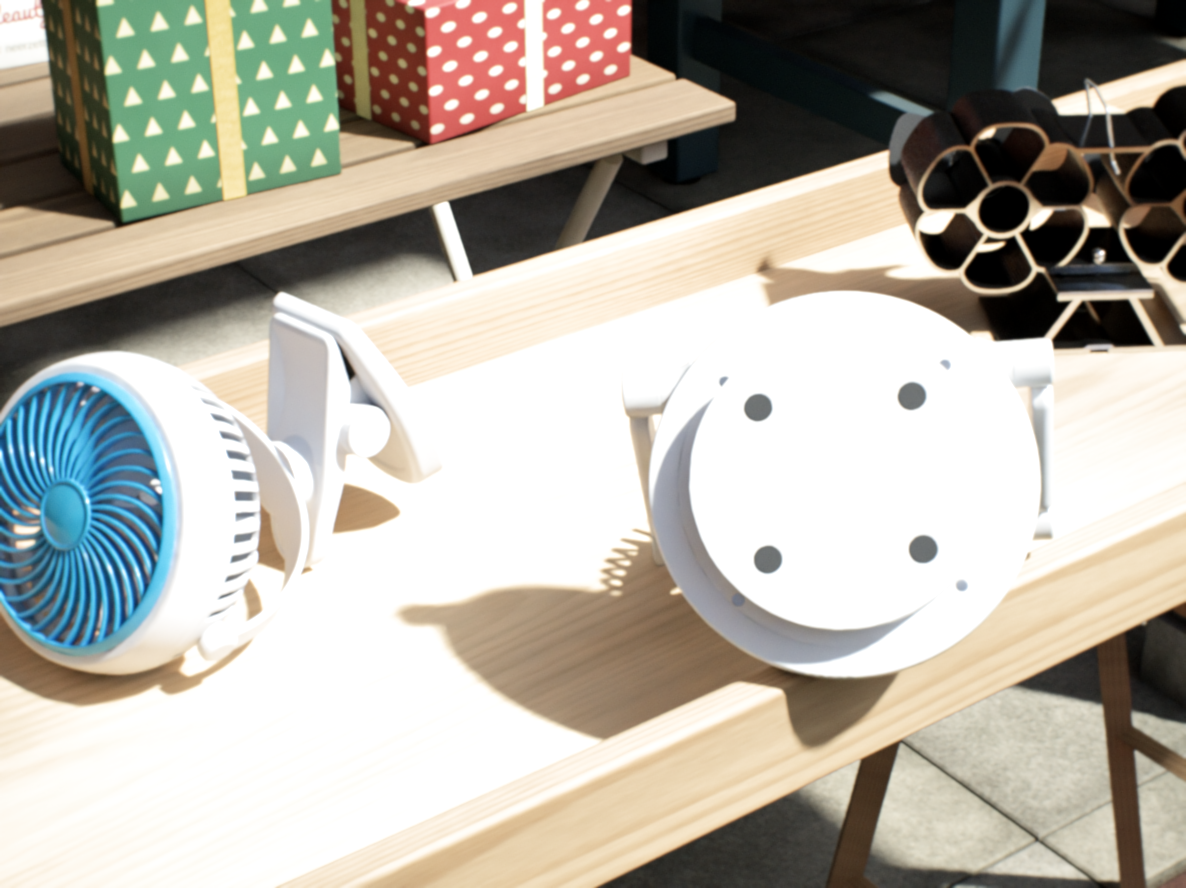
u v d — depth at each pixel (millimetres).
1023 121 1231
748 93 3695
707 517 912
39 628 992
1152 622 2218
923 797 2096
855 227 1414
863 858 1677
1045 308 1289
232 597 982
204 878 891
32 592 991
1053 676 2263
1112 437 1197
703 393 935
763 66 3122
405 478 1104
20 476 996
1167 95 1274
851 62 3822
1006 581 907
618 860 902
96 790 939
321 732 974
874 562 900
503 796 862
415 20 1554
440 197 1537
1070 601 1019
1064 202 1259
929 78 3753
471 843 846
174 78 1451
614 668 1014
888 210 1426
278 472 1057
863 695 955
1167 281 1364
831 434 910
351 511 1134
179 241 1452
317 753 961
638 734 895
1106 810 2079
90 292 1405
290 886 817
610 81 1698
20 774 949
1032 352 922
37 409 995
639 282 1323
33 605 1029
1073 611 1024
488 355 1276
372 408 1049
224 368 1173
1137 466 1170
